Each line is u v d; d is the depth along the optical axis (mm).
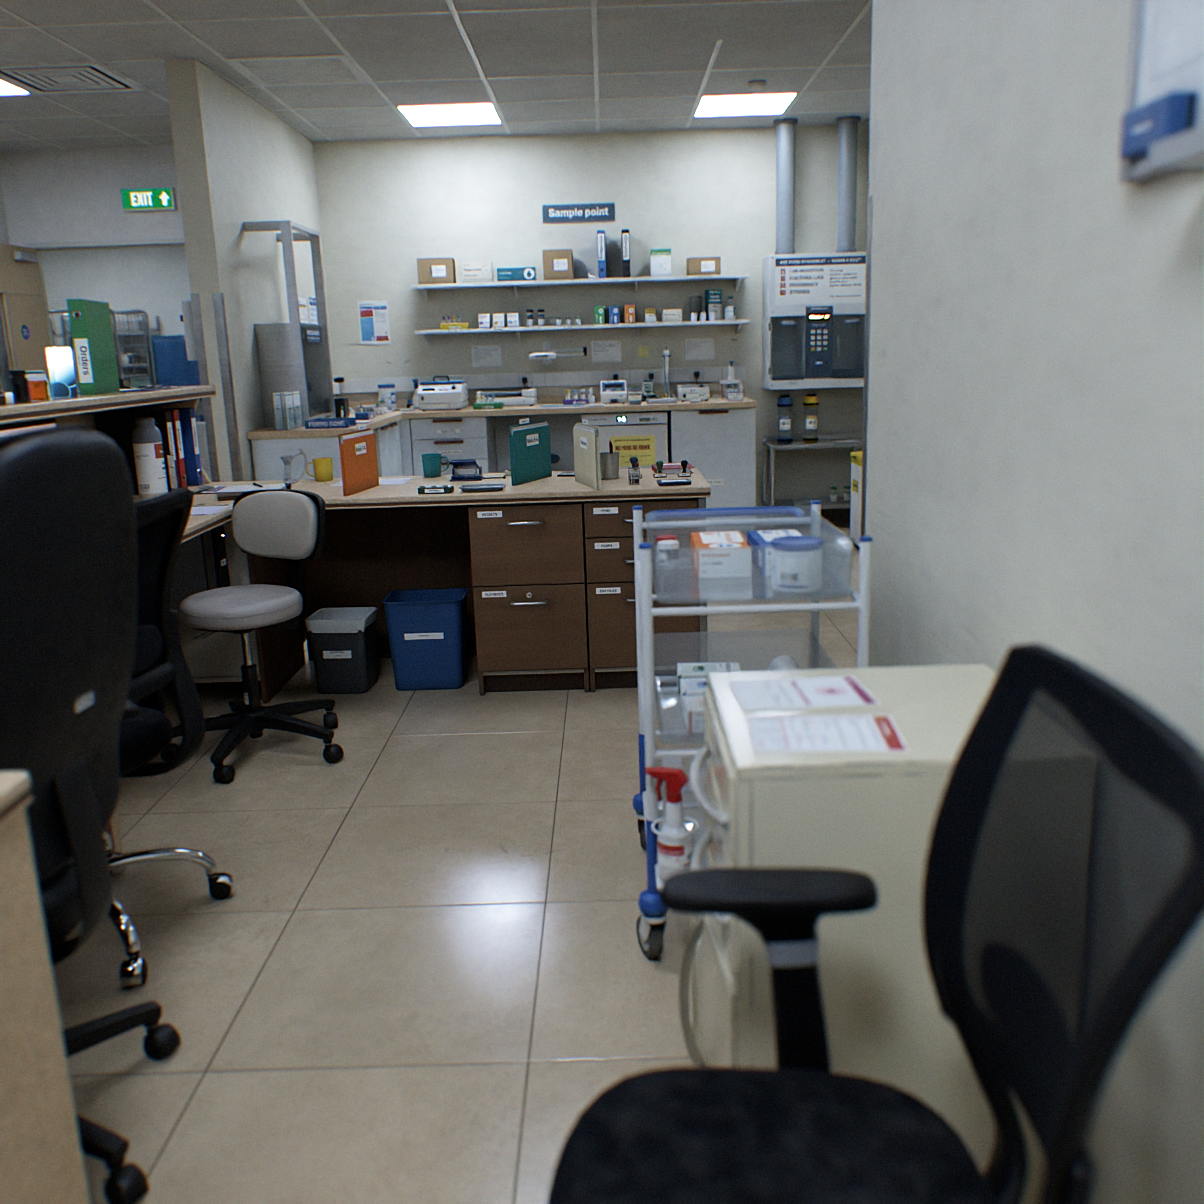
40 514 1489
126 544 1748
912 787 1446
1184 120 1153
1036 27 1593
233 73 5616
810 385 7494
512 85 6065
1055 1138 809
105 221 7562
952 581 2068
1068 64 1489
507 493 3986
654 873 2293
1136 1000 762
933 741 1506
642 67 5765
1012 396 1733
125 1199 1697
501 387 7776
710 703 1768
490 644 4143
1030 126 1626
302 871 2821
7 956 1359
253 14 4661
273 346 6106
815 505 2644
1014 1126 1213
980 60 1829
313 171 7437
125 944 2325
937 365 2119
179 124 5374
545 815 3111
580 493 3986
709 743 1815
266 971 2367
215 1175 1781
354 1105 1936
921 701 1672
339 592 4695
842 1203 1105
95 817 1735
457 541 4647
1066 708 1085
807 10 4861
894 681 1774
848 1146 1179
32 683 1525
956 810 1204
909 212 2278
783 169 7284
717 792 1707
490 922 2540
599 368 7797
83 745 1711
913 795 1449
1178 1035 1275
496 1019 2171
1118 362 1371
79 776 1704
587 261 7631
